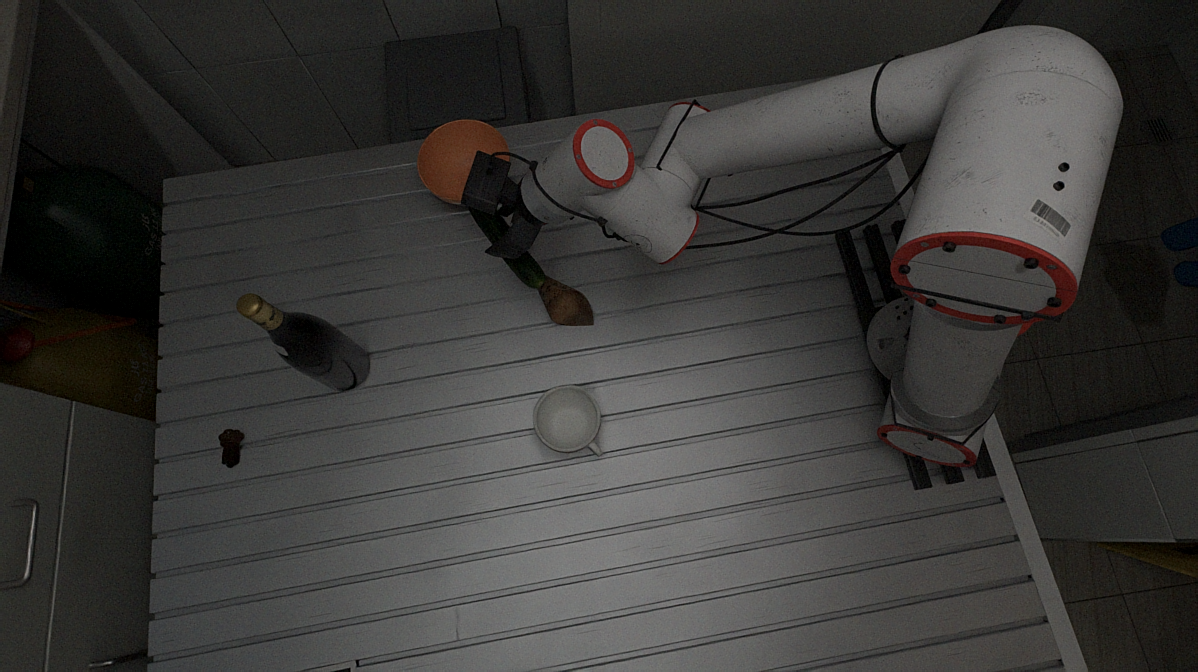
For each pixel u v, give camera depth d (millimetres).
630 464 988
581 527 961
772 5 1417
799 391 1021
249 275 1087
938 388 677
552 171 735
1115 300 1812
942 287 481
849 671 901
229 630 922
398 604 931
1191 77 2004
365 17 1509
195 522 968
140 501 1176
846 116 604
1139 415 1271
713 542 953
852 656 917
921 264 466
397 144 1162
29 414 970
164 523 967
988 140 441
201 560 951
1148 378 1744
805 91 642
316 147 1933
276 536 961
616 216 747
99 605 1050
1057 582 1592
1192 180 1924
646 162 783
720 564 944
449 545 955
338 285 1081
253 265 1093
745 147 700
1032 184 417
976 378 637
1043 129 429
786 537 966
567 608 928
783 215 1114
